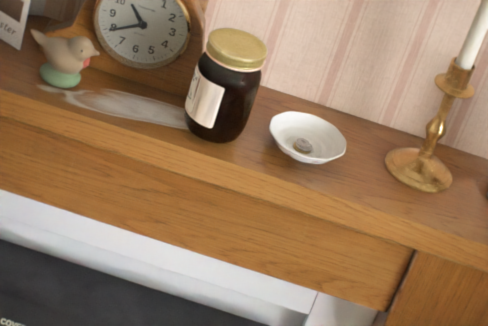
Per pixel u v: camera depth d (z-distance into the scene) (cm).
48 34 162.1
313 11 165.0
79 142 168.4
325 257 172.2
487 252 156.4
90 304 180.7
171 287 190.8
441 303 172.1
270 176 155.3
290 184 155.4
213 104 153.4
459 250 156.8
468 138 171.3
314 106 171.1
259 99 168.7
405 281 171.1
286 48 168.4
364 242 169.9
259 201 169.0
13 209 183.5
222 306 191.3
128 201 172.2
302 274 174.2
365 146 166.5
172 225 173.2
